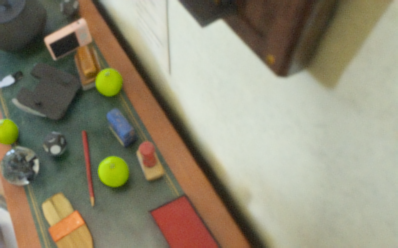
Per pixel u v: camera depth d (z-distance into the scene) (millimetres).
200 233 511
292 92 271
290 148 312
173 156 590
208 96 447
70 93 702
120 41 840
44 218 627
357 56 197
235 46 323
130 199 584
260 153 377
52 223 600
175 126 697
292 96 274
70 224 584
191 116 560
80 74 715
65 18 839
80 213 606
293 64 228
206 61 403
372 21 178
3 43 786
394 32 170
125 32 742
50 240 605
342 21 196
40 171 674
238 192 508
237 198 526
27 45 793
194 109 528
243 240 497
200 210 536
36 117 737
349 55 202
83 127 682
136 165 607
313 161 287
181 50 465
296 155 308
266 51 241
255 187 436
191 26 398
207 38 372
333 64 217
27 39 777
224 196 589
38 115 738
